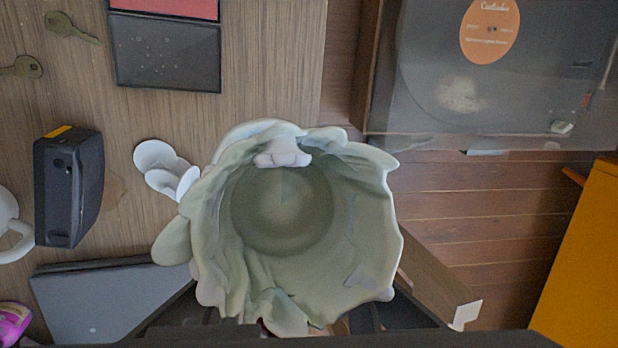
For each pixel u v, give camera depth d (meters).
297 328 0.093
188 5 0.324
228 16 0.347
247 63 0.369
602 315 1.298
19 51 0.322
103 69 0.343
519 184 1.509
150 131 0.376
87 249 0.417
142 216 0.415
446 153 1.362
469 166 1.412
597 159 1.291
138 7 0.316
